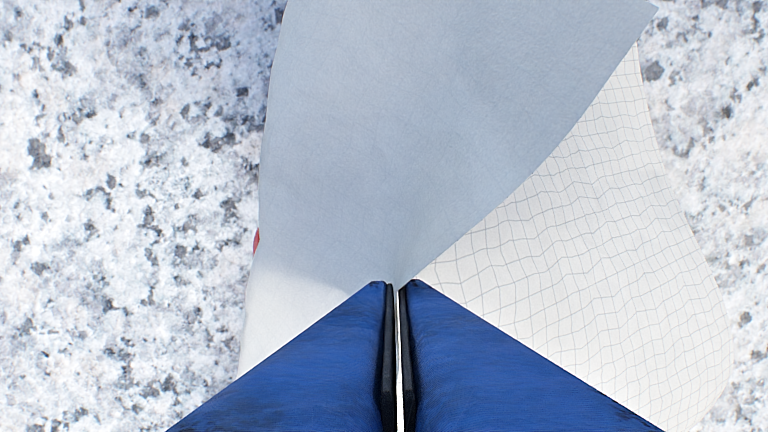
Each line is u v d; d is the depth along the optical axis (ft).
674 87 0.659
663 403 0.569
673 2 0.645
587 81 0.247
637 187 0.608
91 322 0.704
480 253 0.433
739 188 0.675
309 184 0.356
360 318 0.251
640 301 0.552
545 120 0.261
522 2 0.268
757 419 0.717
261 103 0.664
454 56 0.297
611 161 0.594
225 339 0.706
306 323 0.388
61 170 0.677
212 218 0.684
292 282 0.384
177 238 0.688
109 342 0.707
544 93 0.262
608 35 0.240
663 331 0.567
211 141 0.671
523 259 0.461
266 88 0.662
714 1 0.645
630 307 0.542
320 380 0.174
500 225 0.453
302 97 0.341
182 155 0.674
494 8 0.278
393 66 0.320
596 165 0.576
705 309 0.608
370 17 0.317
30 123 0.669
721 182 0.674
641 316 0.550
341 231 0.366
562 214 0.512
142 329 0.705
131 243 0.689
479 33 0.285
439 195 0.305
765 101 0.660
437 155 0.314
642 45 0.652
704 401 0.607
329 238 0.368
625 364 0.533
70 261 0.693
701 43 0.652
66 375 0.714
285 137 0.350
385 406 0.175
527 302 0.455
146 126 0.669
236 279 0.695
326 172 0.352
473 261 0.428
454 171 0.301
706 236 0.684
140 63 0.659
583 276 0.507
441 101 0.308
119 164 0.675
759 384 0.710
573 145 0.561
